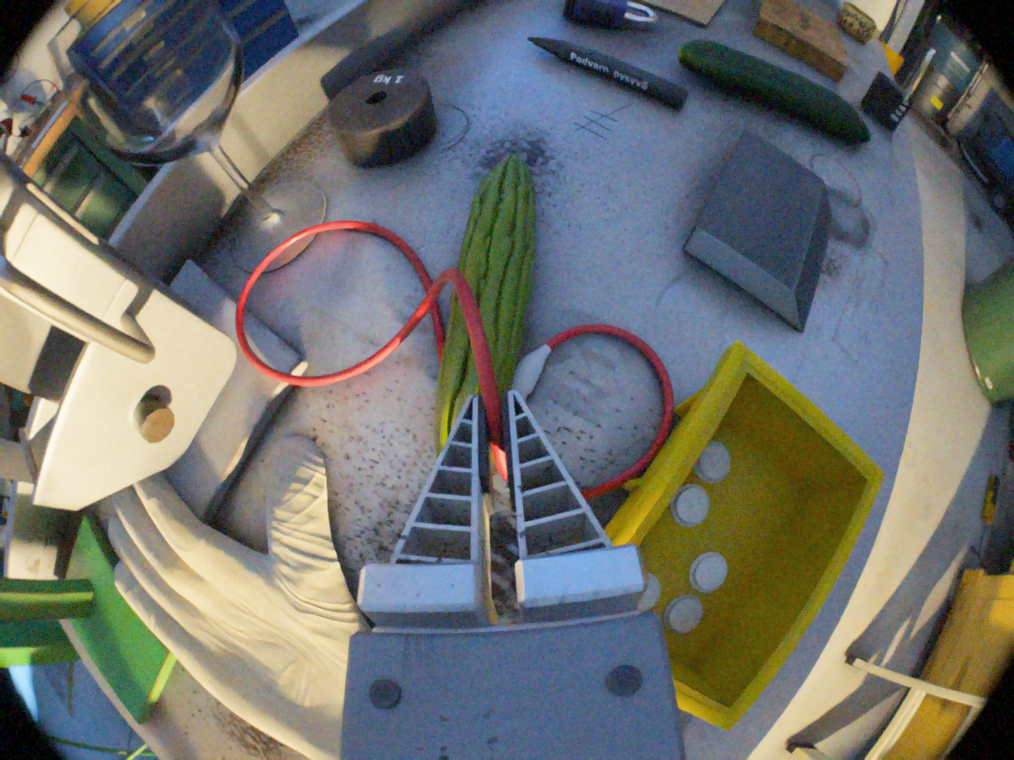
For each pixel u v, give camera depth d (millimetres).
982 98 853
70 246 89
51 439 108
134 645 173
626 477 194
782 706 157
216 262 256
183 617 175
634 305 226
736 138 258
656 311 225
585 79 280
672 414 205
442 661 71
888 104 240
